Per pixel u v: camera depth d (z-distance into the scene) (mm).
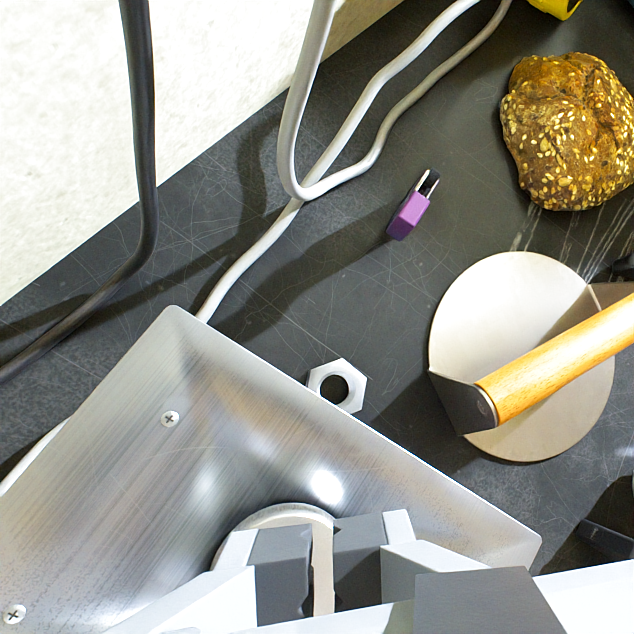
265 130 295
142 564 175
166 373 184
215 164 282
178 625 69
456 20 354
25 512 164
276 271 288
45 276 246
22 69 147
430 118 338
